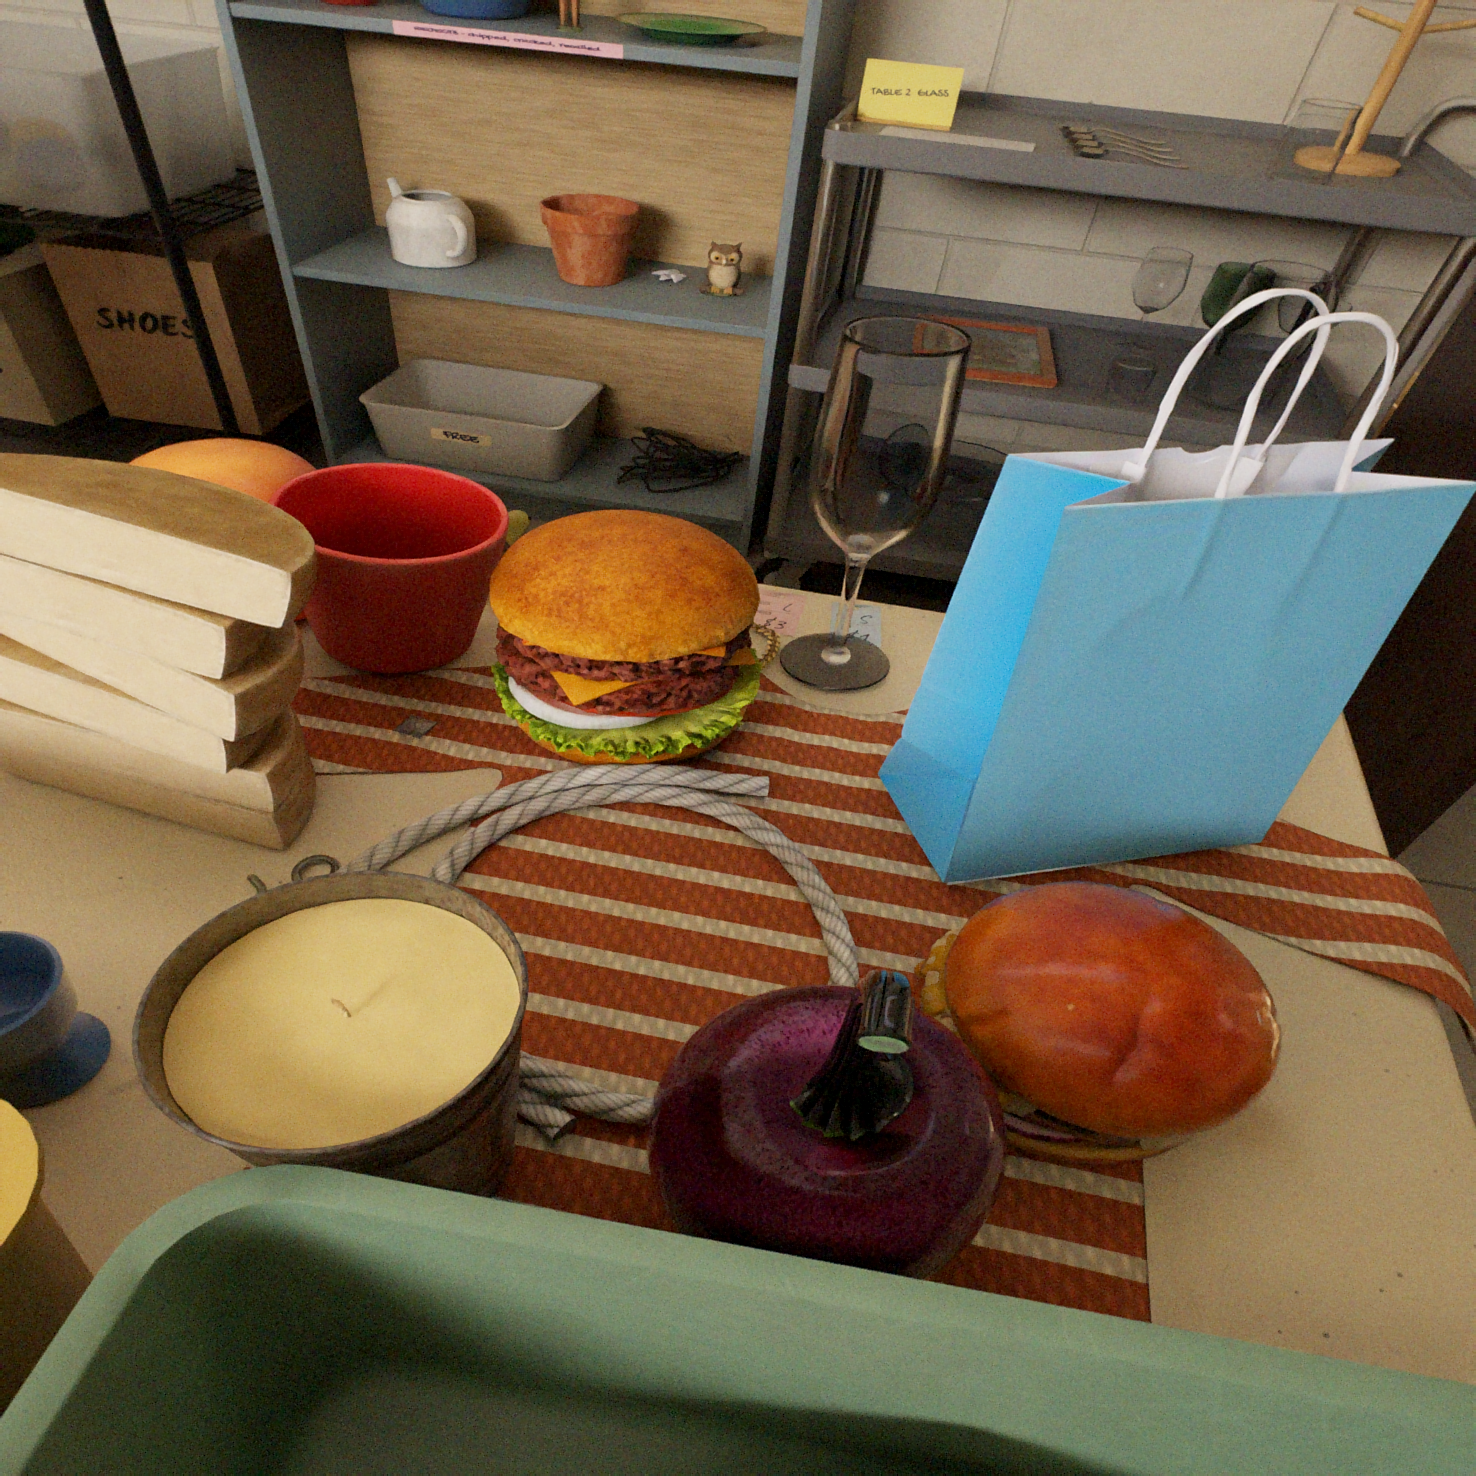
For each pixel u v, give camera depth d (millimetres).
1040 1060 330
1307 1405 211
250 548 366
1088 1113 325
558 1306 244
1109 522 333
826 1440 288
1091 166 1214
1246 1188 364
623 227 1635
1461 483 357
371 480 545
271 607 365
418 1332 279
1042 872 470
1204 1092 325
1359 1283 341
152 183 1470
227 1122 238
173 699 390
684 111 1652
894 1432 272
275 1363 267
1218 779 443
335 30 1643
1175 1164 369
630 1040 390
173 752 411
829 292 1835
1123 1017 332
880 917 444
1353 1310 334
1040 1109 334
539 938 423
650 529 449
